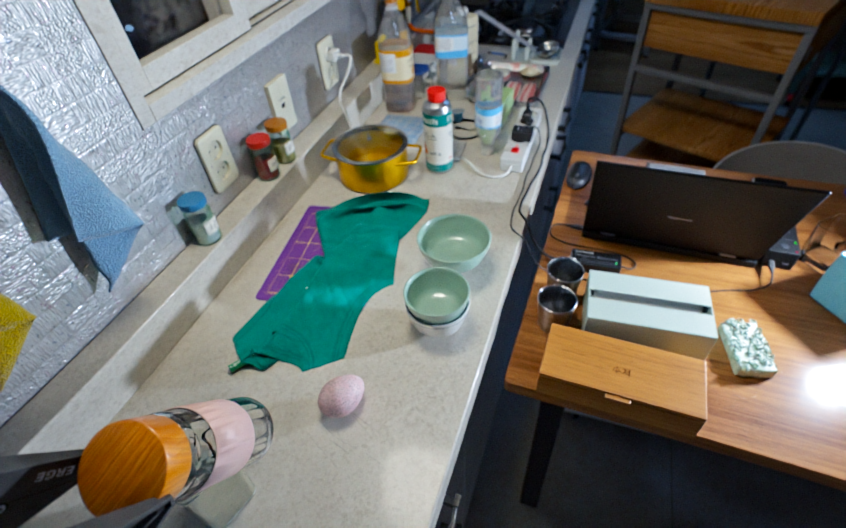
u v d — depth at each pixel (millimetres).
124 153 783
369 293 941
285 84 1120
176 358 866
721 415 816
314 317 897
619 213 1030
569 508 1415
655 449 1520
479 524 1401
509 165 1190
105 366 755
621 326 882
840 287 912
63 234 711
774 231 922
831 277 923
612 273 961
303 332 877
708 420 811
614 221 1065
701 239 1023
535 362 914
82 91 703
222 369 842
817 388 841
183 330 897
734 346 881
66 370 752
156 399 808
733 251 1028
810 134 2701
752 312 963
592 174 1328
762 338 891
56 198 668
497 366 1308
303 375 822
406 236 1059
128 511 320
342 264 964
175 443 362
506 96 1326
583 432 1574
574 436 1567
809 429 792
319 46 1226
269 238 1085
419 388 790
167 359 865
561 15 1933
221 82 949
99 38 708
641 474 1469
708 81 1672
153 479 347
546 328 949
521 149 1206
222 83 952
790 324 937
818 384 846
